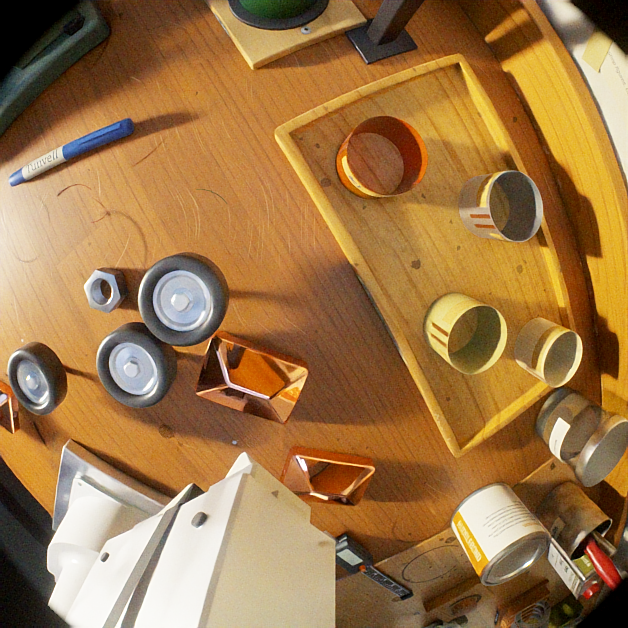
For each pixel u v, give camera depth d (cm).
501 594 45.4
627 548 36.9
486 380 29.8
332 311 27.1
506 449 33.4
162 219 23.7
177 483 29.5
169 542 9.0
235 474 12.2
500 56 22.5
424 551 36.4
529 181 21.5
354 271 26.5
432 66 21.3
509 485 35.2
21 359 20.4
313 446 29.9
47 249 22.7
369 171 24.2
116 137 20.7
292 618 6.9
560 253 28.4
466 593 38.8
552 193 26.8
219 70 21.3
